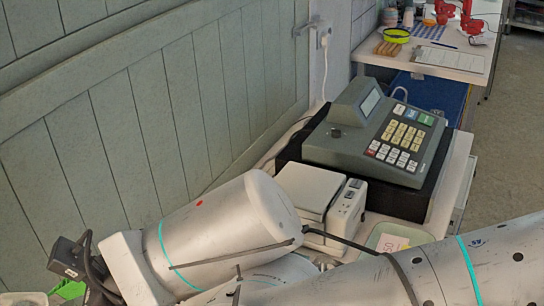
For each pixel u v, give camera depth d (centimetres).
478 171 269.3
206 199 46.5
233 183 46.1
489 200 246.4
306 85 151.5
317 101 164.0
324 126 119.6
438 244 33.8
